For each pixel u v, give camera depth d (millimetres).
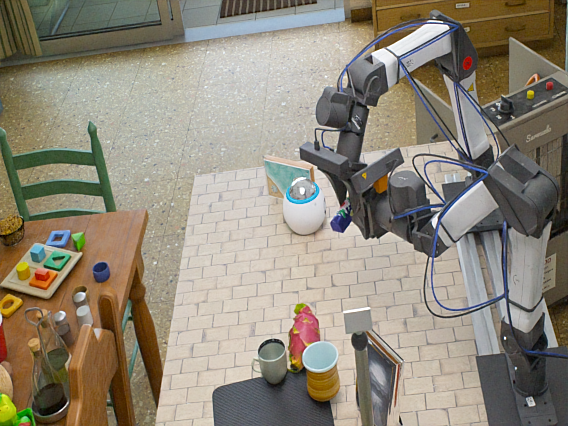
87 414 1954
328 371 1935
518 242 1688
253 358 2021
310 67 5017
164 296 3739
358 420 1941
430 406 1940
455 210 1770
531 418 1797
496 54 4802
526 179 1675
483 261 2260
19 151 4817
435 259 2294
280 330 2187
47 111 5105
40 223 2808
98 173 3032
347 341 2124
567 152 3124
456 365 2016
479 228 2270
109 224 2747
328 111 1975
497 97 4489
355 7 5315
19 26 5330
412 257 2313
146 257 3955
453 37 2042
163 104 4959
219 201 2631
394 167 1882
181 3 5941
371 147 4328
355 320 1371
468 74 2104
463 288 2198
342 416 1956
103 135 4807
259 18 5588
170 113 4873
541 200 1627
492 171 1650
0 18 5334
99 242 2685
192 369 2134
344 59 5025
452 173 2557
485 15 4652
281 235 2465
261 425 1968
